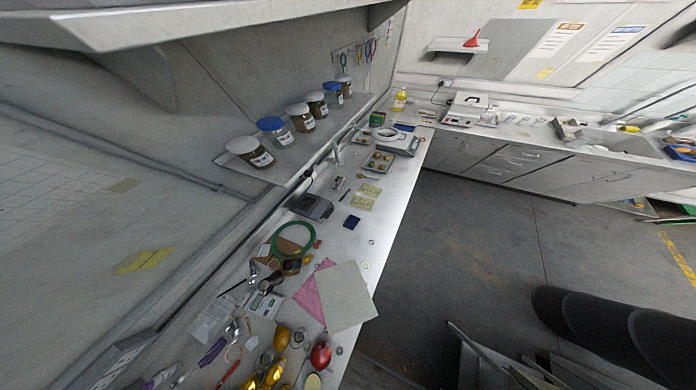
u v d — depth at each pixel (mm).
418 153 1143
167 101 262
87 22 104
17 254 236
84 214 275
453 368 1018
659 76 1006
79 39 104
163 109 301
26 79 190
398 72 1510
